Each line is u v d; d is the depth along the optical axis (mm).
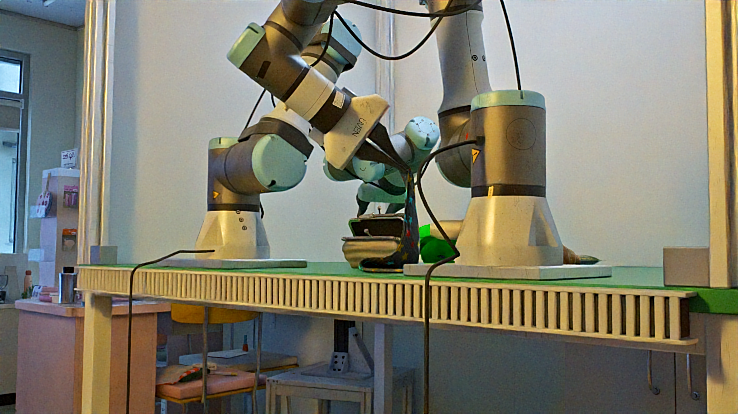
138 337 2409
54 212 3927
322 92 942
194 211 1574
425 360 730
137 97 1479
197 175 1583
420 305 778
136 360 2400
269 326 3423
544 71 1728
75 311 2243
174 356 3463
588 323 645
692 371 1695
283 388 2478
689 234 1483
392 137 1252
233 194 1178
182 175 1554
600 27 1637
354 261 1188
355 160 1234
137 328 2407
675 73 1519
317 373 2556
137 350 2404
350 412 3025
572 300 659
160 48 1524
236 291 994
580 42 1669
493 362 2551
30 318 2493
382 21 2039
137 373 2401
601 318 637
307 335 3234
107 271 1237
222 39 1647
